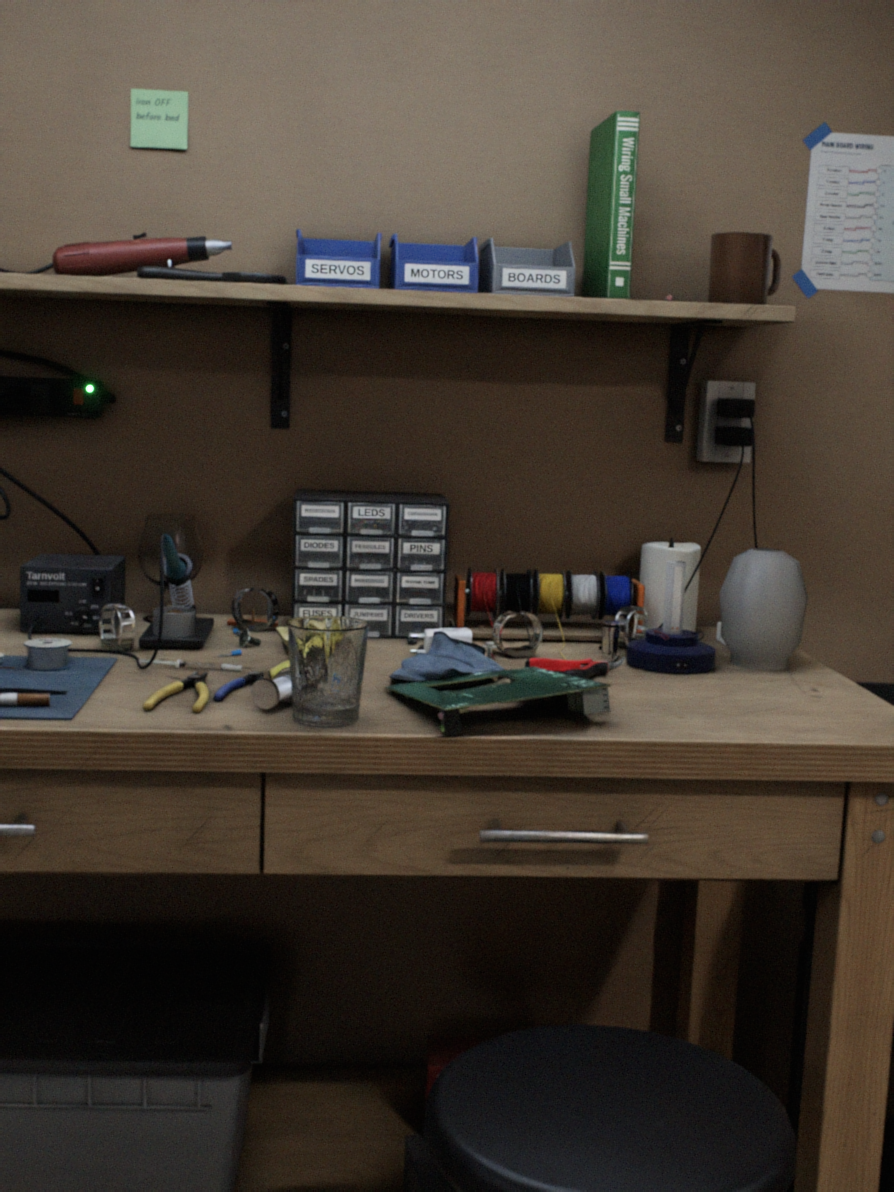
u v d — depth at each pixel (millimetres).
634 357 2048
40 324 1979
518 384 2042
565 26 1970
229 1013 1742
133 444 2014
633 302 1827
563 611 1947
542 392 2046
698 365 2057
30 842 1419
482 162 1990
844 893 1493
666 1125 1232
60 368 1973
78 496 2019
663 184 2013
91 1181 1645
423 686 1563
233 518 2041
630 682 1692
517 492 2066
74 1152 1635
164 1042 1658
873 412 2087
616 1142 1202
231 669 1668
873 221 2042
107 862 1428
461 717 1487
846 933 1500
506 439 2053
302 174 1974
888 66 2011
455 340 2025
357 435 2036
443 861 1454
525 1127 1220
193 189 1966
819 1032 1545
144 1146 1637
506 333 2029
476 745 1407
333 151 1972
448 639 1774
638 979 2198
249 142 1962
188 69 1941
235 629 1902
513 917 2167
